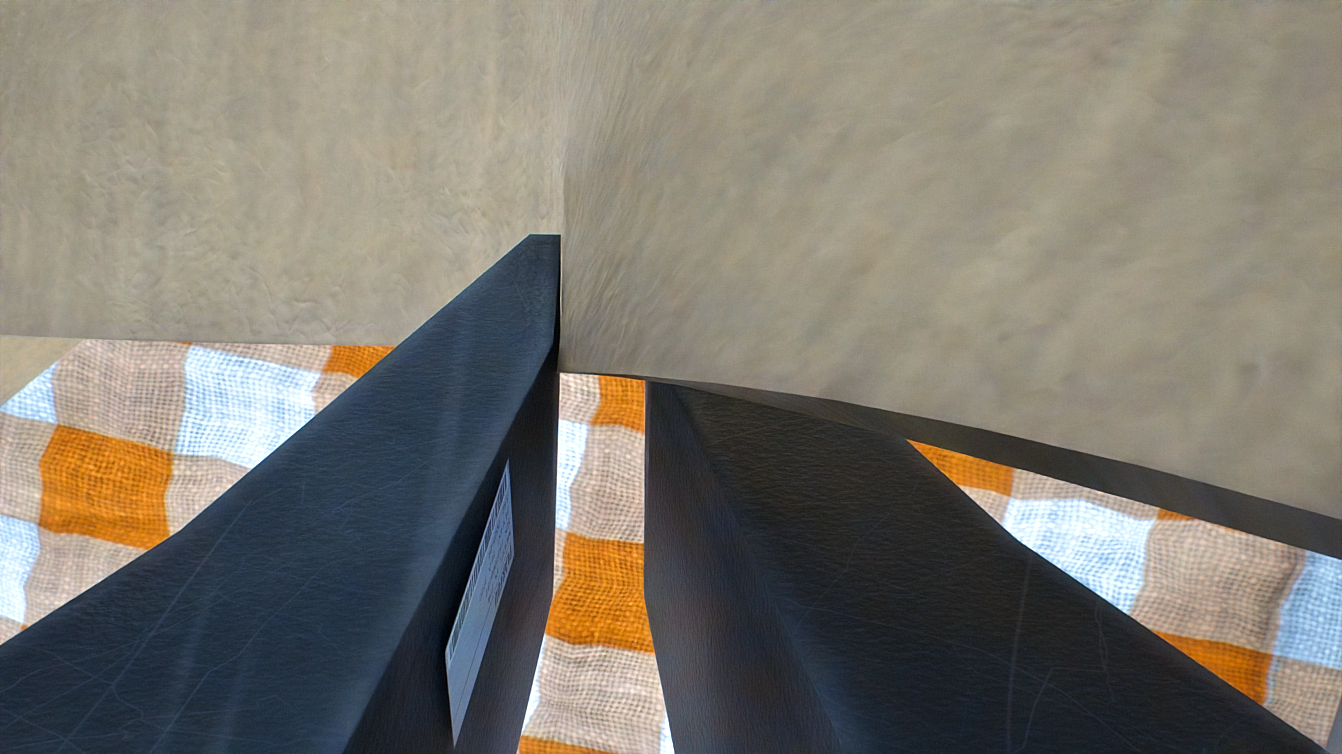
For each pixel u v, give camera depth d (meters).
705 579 0.102
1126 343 0.083
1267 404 0.080
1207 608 0.299
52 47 0.171
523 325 0.112
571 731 0.321
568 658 0.318
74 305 0.168
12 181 0.172
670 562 0.112
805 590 0.088
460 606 0.094
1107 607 0.087
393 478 0.096
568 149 0.121
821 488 0.096
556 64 0.136
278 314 0.159
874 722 0.080
